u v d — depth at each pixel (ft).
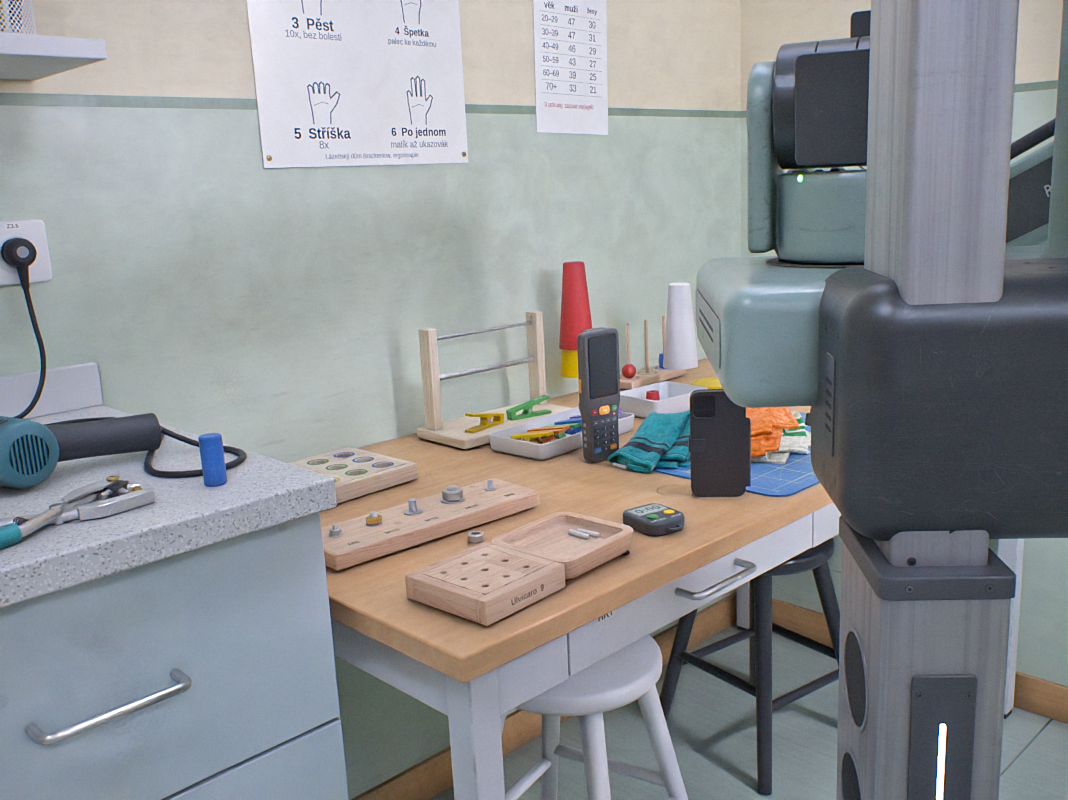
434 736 6.476
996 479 2.004
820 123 2.561
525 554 3.702
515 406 5.976
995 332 1.939
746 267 2.754
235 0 4.913
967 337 1.945
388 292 5.778
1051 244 2.524
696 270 7.808
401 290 5.841
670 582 3.858
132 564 2.845
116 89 4.571
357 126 5.481
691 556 3.929
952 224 1.915
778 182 2.790
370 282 5.681
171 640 3.067
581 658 3.738
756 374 2.318
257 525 3.111
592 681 4.897
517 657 3.303
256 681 3.297
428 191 5.887
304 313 5.407
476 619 3.347
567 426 5.505
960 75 1.854
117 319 4.706
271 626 3.311
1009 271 2.052
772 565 4.623
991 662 2.058
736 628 8.696
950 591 2.023
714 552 4.039
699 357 7.981
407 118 5.707
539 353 6.225
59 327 4.528
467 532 4.256
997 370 1.955
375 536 4.018
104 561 2.787
